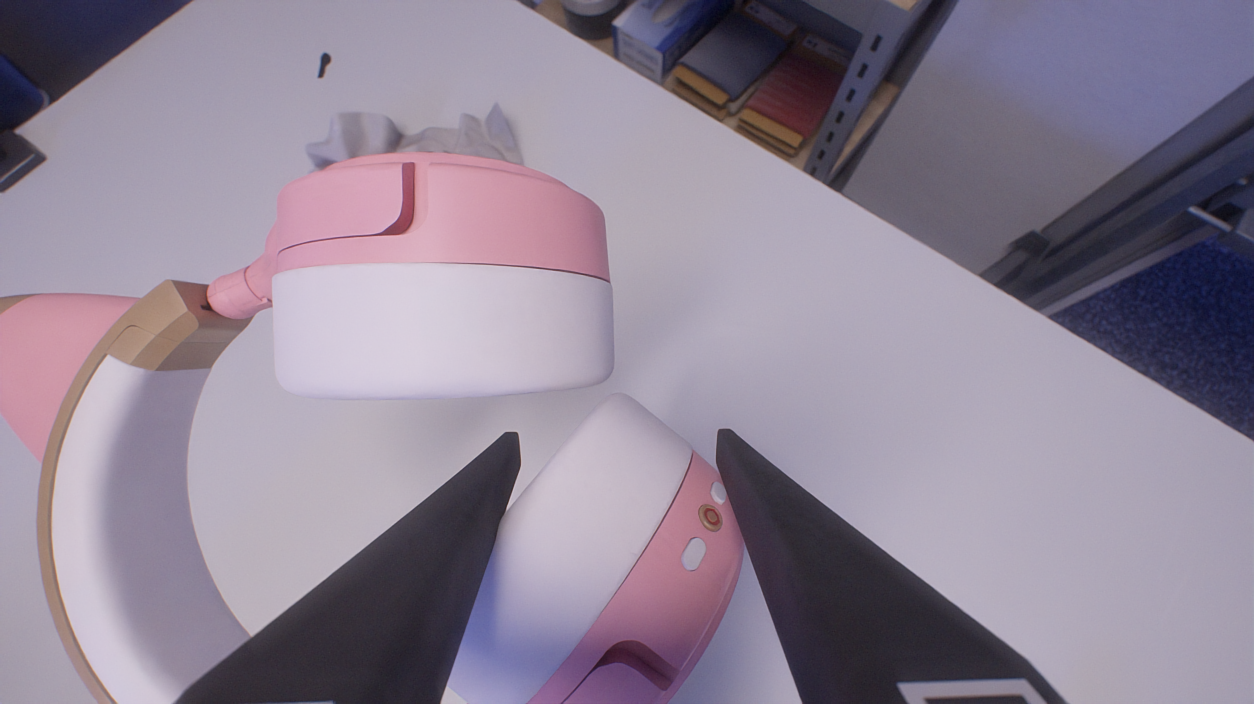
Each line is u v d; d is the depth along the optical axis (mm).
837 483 466
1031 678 56
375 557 77
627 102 600
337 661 58
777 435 480
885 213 1220
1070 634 427
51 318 150
